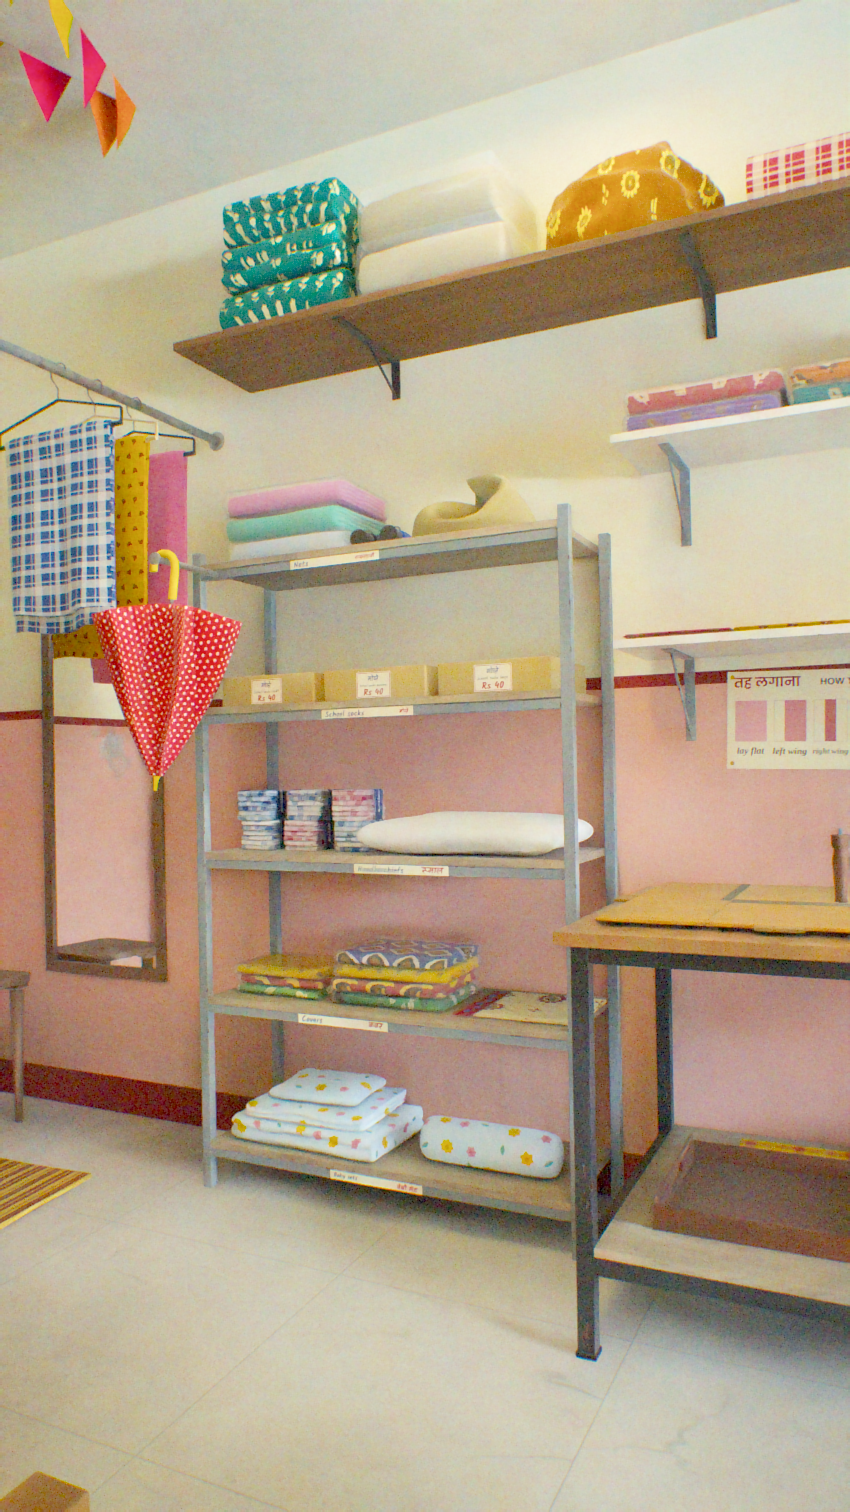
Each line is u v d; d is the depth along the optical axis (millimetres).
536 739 2511
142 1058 3051
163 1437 1563
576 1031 1765
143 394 3056
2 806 3308
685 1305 1923
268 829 2553
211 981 2538
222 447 2927
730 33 2308
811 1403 1614
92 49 2289
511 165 2542
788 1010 2252
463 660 2597
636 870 2401
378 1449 1528
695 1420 1580
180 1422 1600
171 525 2549
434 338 2535
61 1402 1654
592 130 2450
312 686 2436
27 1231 2287
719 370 2320
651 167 2093
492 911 2560
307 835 2510
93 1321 1903
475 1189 2208
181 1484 1457
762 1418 1580
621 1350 1778
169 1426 1590
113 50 2361
